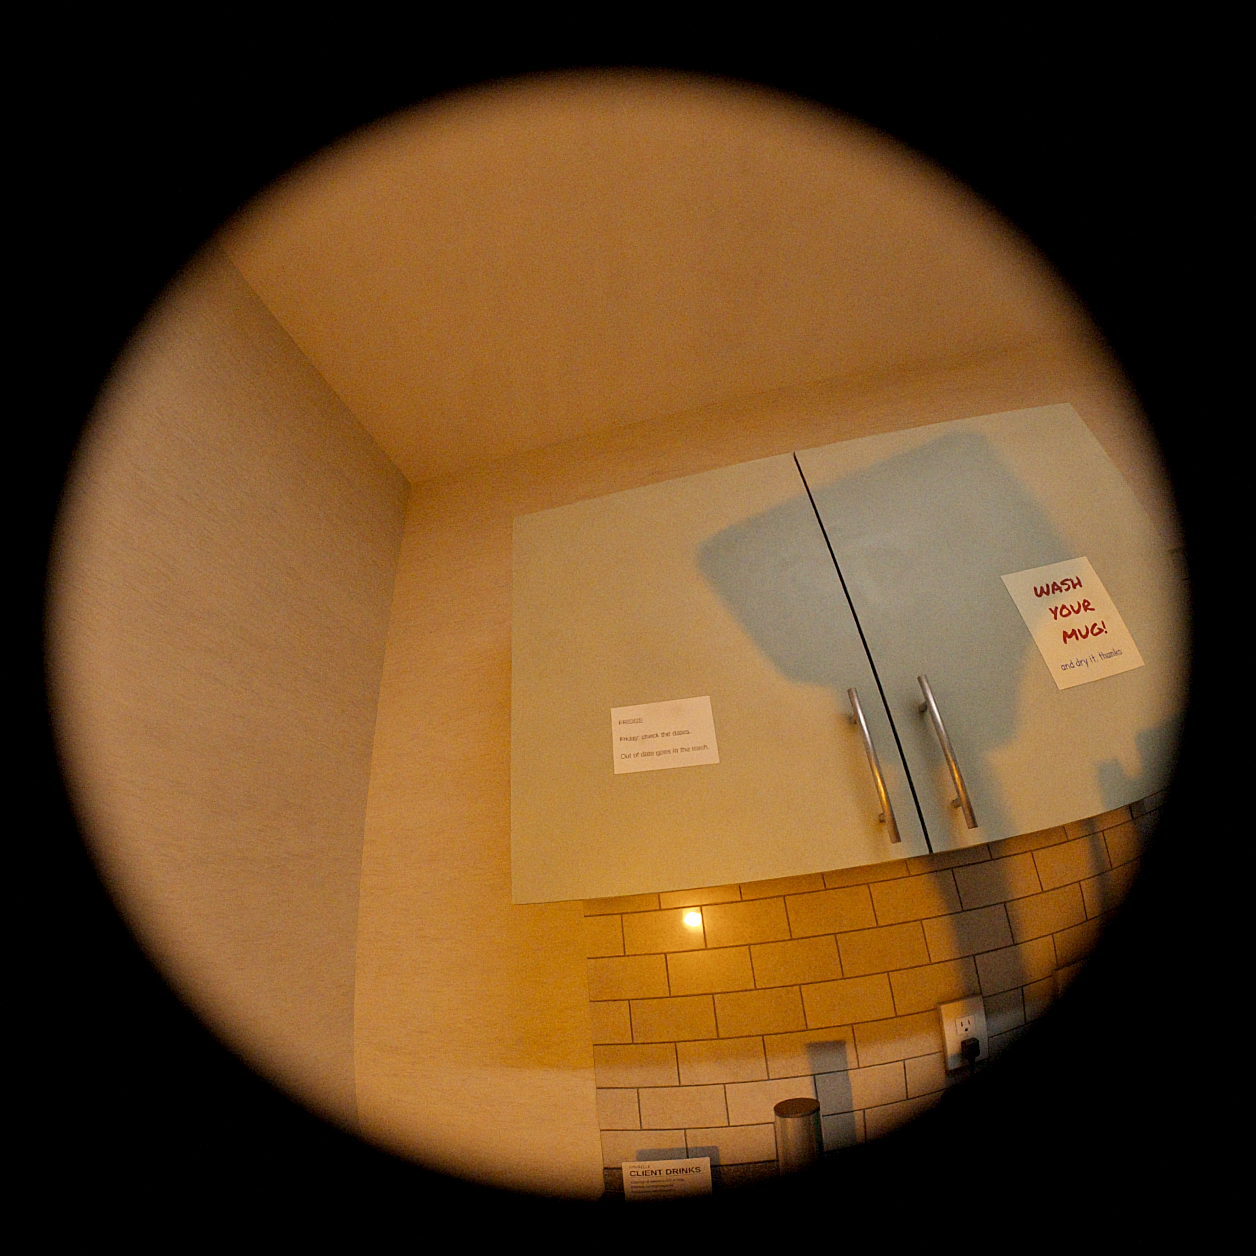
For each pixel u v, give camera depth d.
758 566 0.809
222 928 0.724
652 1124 0.746
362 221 0.947
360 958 0.996
